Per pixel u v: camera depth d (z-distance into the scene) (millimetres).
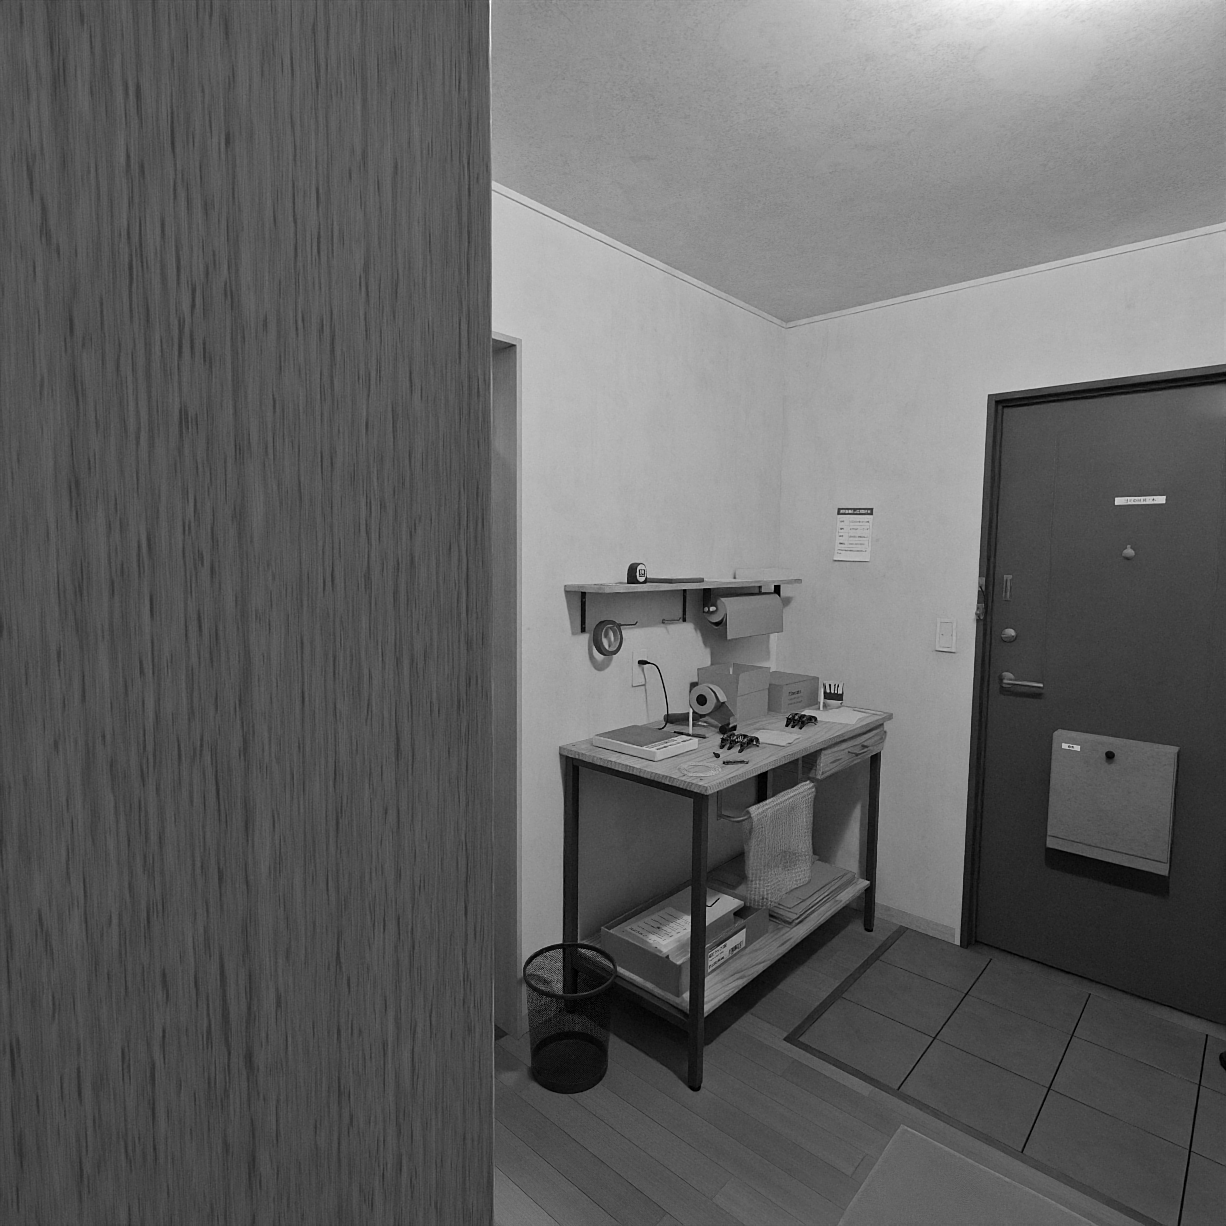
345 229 101
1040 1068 2044
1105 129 1637
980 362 2537
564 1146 1758
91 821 83
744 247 2285
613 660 2365
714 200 1984
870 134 1666
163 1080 91
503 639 2086
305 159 97
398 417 109
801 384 2996
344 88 100
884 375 2764
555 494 2131
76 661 82
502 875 2146
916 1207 1596
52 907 81
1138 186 1885
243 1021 98
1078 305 2334
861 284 2585
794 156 1761
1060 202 1975
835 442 2910
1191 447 2210
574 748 2176
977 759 2613
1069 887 2490
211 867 93
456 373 116
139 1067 89
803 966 2539
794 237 2209
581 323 2167
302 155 96
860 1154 1743
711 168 1819
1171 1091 1961
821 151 1738
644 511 2434
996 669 2610
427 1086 121
